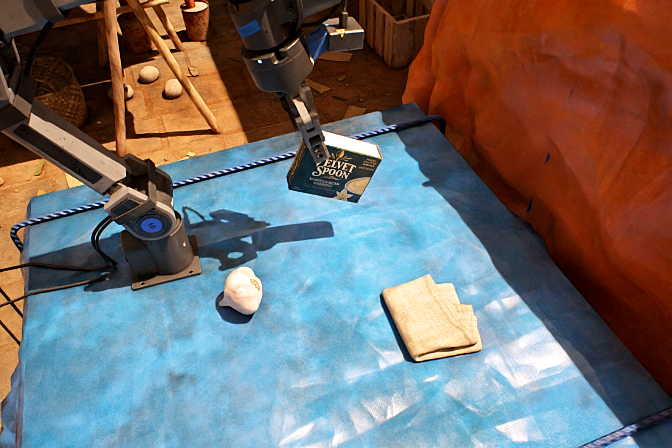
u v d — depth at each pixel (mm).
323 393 657
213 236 845
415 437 616
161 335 722
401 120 1045
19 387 690
